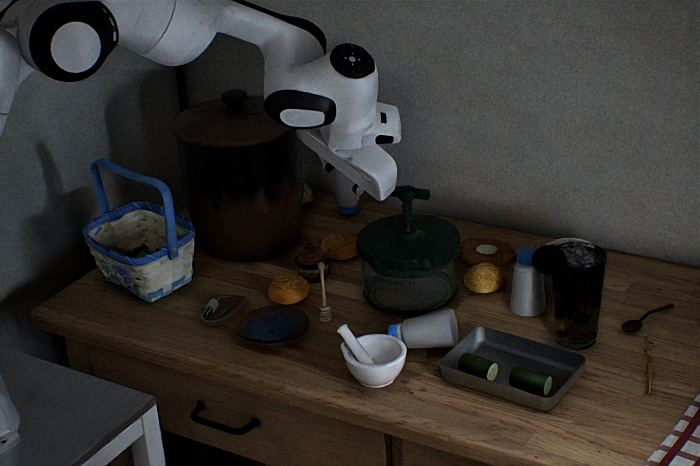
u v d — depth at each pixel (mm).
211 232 2288
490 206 2385
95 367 2212
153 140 2618
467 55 2269
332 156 2074
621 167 2205
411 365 1969
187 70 2637
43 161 2342
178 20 1741
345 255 2288
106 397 1910
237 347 2046
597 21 2110
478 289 2149
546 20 2158
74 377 1966
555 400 1833
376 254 2072
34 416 1875
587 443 1762
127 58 2496
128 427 1867
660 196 2190
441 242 2098
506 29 2206
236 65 2562
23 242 2336
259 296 2196
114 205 2547
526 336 2027
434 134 2381
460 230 2383
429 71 2326
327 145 2067
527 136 2277
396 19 2315
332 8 2378
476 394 1886
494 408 1851
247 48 2527
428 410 1856
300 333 2046
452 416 1839
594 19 2111
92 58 1642
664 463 1706
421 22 2290
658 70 2091
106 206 2250
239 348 2043
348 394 1906
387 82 2386
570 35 2147
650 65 2095
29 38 1632
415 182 2453
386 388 1915
